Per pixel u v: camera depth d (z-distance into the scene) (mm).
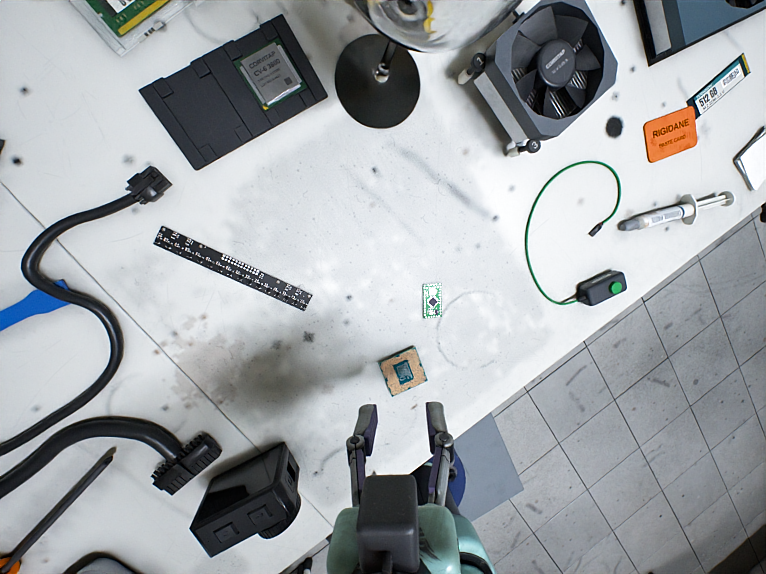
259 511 242
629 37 297
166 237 246
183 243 249
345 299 283
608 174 316
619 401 1356
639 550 1534
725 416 1502
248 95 238
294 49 239
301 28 243
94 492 267
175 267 252
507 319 320
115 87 226
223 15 231
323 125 257
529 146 253
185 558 293
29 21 211
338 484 312
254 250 262
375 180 272
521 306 320
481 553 359
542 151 298
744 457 1577
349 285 282
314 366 288
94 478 253
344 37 249
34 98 218
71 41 217
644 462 1444
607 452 1390
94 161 230
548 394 1275
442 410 230
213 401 275
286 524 253
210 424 277
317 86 246
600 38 233
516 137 262
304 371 287
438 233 291
